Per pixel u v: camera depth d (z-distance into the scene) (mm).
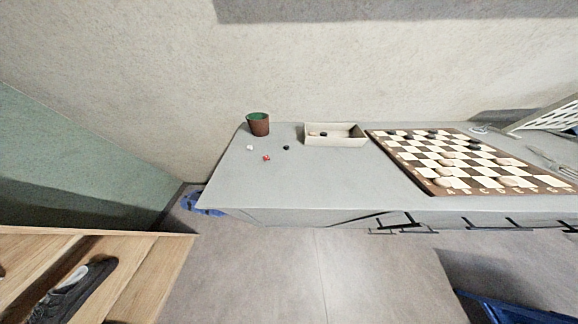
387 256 827
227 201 274
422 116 534
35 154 496
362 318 640
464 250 845
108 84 440
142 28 320
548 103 476
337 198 276
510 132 472
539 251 836
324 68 389
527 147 400
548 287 713
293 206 264
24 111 475
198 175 1087
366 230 945
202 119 566
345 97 468
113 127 616
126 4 287
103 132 648
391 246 868
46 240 371
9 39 342
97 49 358
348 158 374
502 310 571
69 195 575
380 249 856
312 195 283
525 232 921
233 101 488
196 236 926
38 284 493
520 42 332
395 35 324
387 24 308
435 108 501
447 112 516
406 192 285
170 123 589
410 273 764
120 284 494
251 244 887
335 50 351
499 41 331
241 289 722
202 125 597
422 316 642
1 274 315
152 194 939
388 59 367
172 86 443
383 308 663
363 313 652
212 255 843
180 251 798
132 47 353
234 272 777
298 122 558
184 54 364
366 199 273
